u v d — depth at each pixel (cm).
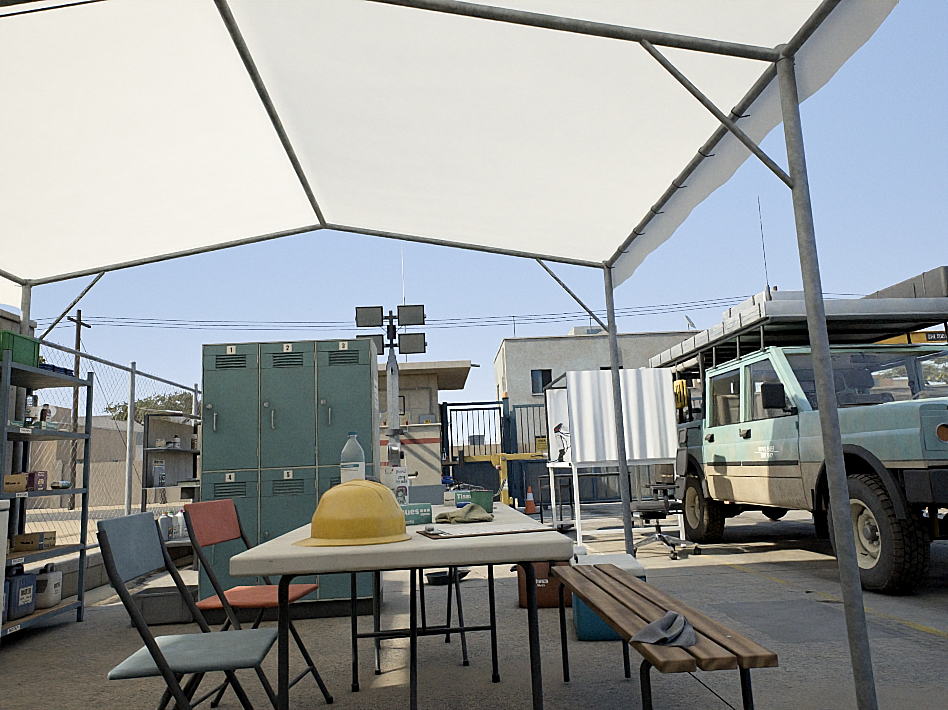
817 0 248.2
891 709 255.0
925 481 408.5
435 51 306.9
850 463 525.8
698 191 379.6
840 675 295.2
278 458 471.9
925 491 408.6
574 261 557.1
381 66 322.9
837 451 249.3
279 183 467.7
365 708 280.4
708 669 166.1
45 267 520.7
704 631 191.4
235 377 479.1
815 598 450.5
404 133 375.5
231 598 269.2
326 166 443.0
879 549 453.8
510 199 443.4
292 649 380.9
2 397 414.1
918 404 416.5
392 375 786.5
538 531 178.0
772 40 273.0
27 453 507.1
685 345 795.6
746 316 640.2
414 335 785.6
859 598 241.6
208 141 390.7
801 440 543.2
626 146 363.1
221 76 342.2
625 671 300.1
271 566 155.4
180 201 453.9
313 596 459.0
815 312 257.6
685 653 170.9
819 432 519.7
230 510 300.5
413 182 438.1
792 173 267.5
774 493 590.2
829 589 477.7
